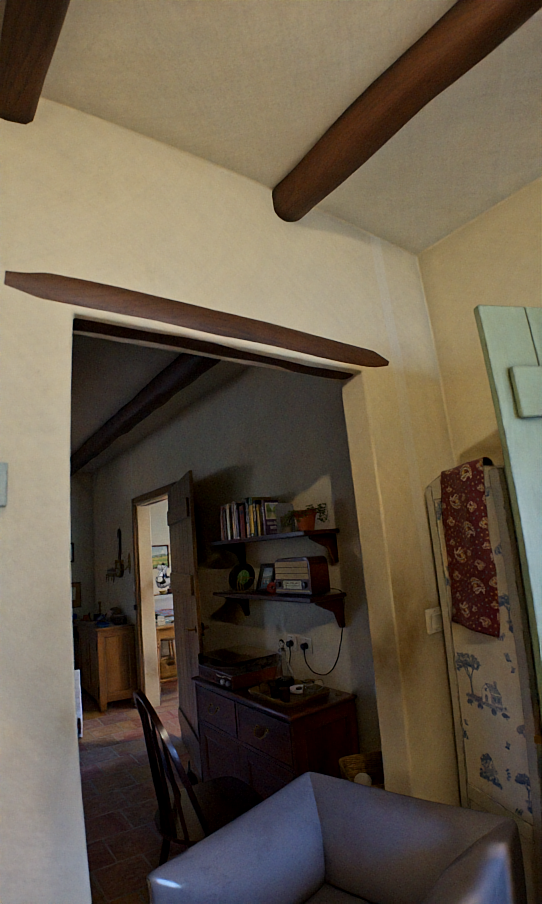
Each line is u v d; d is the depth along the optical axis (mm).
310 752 1964
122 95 1162
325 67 1131
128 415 3608
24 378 976
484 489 1310
